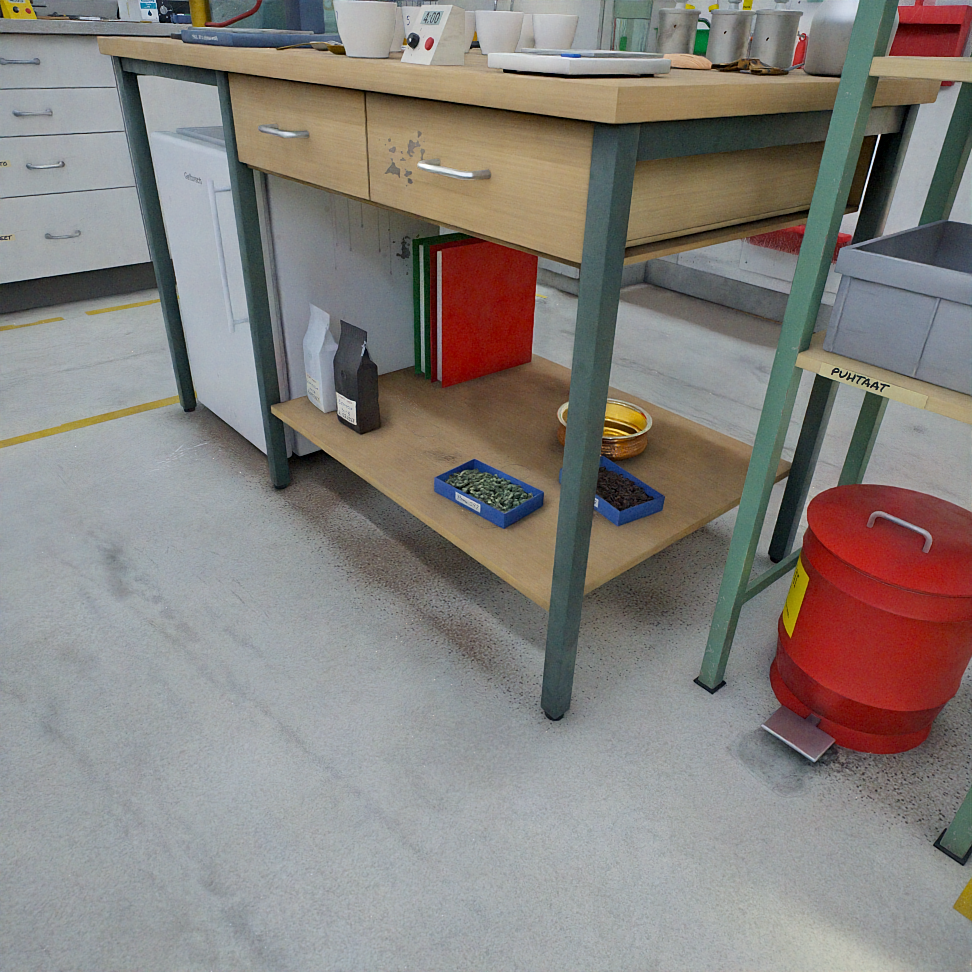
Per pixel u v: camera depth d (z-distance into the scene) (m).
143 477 1.826
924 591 1.011
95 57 2.594
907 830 1.073
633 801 1.099
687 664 1.342
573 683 1.294
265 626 1.391
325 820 1.057
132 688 1.253
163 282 1.941
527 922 0.945
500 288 1.777
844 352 0.967
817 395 1.415
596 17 2.646
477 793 1.102
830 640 1.133
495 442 1.563
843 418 2.239
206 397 2.038
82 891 0.961
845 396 2.378
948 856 1.041
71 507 1.706
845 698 1.149
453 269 1.665
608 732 1.206
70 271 2.810
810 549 1.151
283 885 0.976
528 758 1.158
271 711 1.221
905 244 1.023
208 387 2.001
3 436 1.979
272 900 0.959
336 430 1.586
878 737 1.177
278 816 1.060
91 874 0.980
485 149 0.927
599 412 0.946
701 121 0.856
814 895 0.987
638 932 0.939
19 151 2.562
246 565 1.545
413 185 1.054
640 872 1.006
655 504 1.340
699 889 0.989
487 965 0.900
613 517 1.314
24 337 2.584
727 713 1.248
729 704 1.265
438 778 1.122
